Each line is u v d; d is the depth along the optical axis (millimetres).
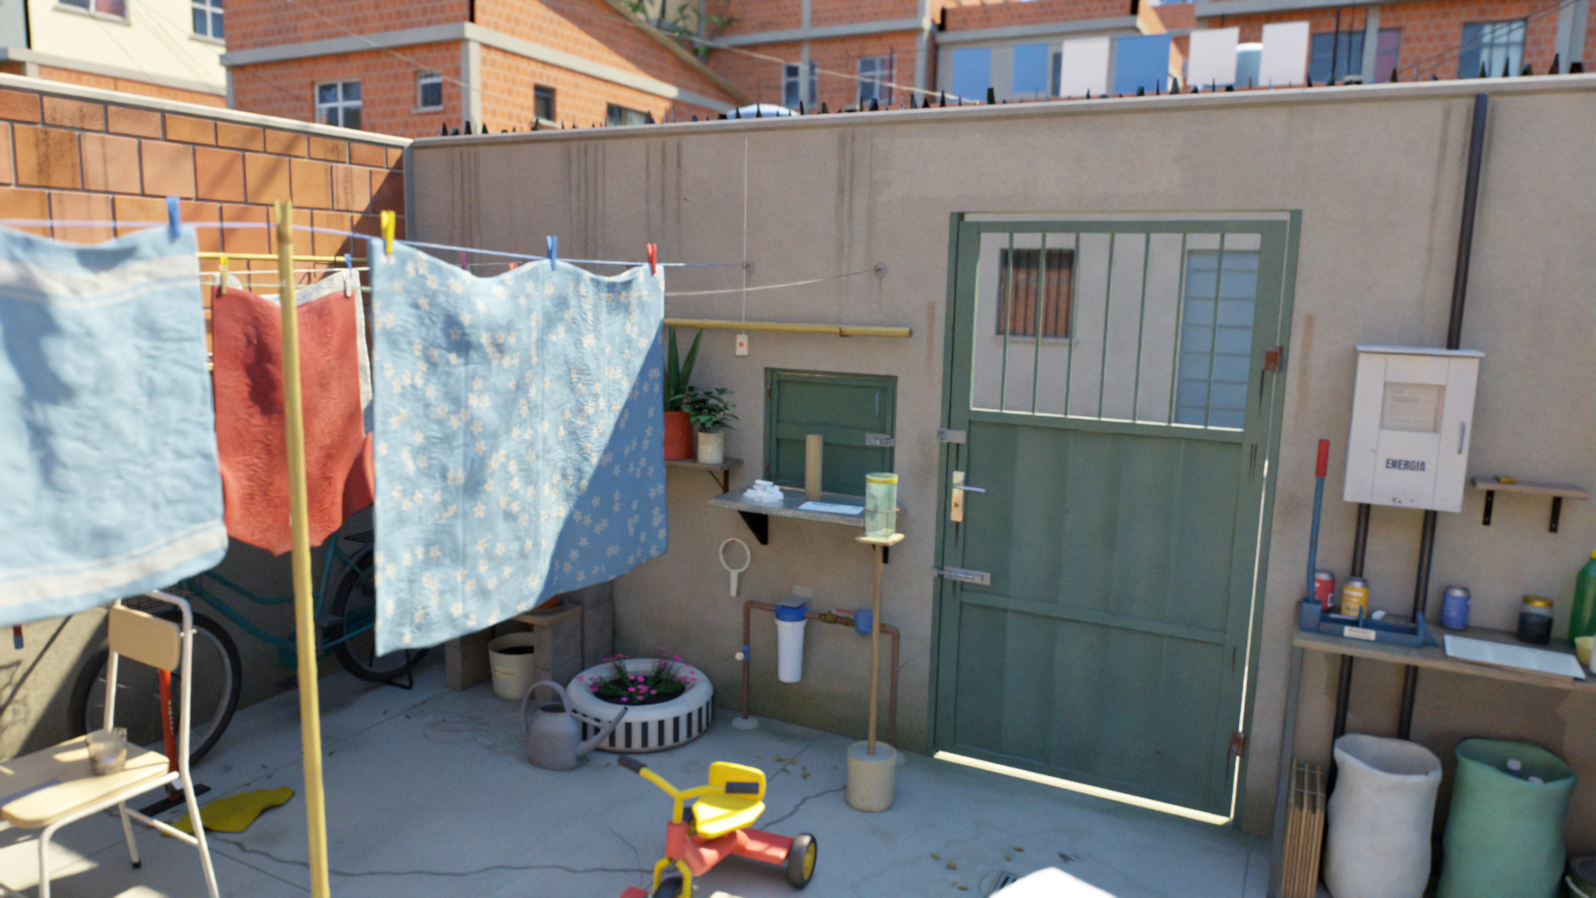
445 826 3307
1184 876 3113
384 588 2481
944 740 3831
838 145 3726
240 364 2698
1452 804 2902
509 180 4432
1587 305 2793
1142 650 3474
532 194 4387
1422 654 2762
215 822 3236
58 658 3501
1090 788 3648
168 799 3401
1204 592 3358
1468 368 2799
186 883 2960
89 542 1880
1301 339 3126
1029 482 3577
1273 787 3328
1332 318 3081
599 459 3209
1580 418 2833
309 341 2860
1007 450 3598
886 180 3660
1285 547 3220
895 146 3630
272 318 2741
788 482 4022
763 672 4163
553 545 3078
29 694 3428
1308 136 3047
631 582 4411
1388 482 2922
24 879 2955
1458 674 3043
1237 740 3341
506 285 2786
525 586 2951
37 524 1803
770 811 3447
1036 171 3421
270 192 4059
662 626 4367
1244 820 3383
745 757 3832
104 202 3509
